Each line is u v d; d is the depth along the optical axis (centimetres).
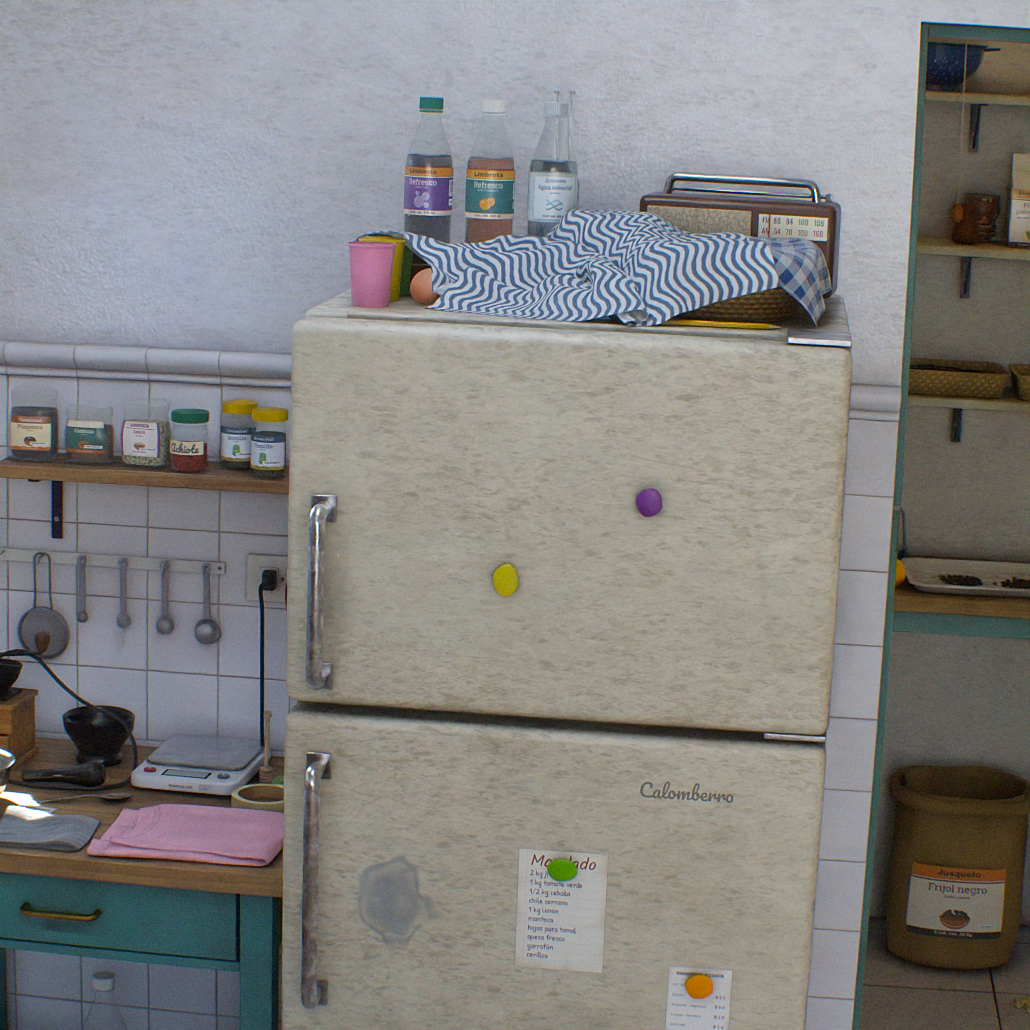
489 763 282.5
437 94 340.2
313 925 283.8
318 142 343.5
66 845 314.4
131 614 359.7
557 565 277.0
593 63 336.7
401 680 281.8
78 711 355.0
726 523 273.7
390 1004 289.9
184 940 313.9
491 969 287.5
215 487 340.3
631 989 285.8
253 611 357.3
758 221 312.4
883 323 338.9
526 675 279.9
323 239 346.1
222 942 313.3
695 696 278.0
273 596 355.8
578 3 335.3
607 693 279.2
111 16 343.5
